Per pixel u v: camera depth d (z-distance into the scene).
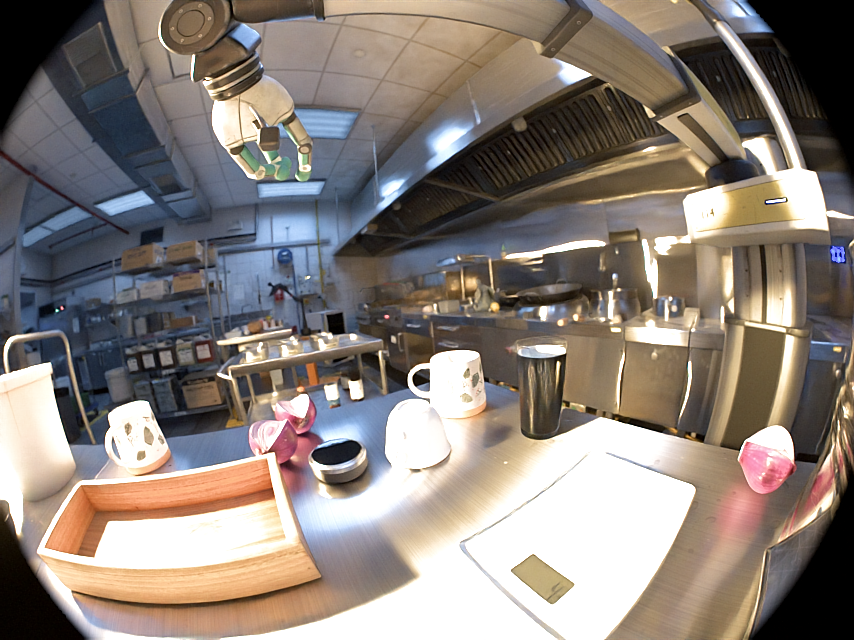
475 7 0.108
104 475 0.163
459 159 2.190
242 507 0.200
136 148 1.191
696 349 0.636
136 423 0.225
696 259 1.009
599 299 1.363
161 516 0.144
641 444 0.238
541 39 0.135
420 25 1.218
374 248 5.356
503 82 1.462
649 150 1.096
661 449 0.213
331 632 0.088
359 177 4.311
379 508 0.230
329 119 2.390
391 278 5.229
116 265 2.908
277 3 0.074
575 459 0.257
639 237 1.405
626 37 0.090
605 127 1.213
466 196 2.720
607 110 1.096
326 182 4.267
